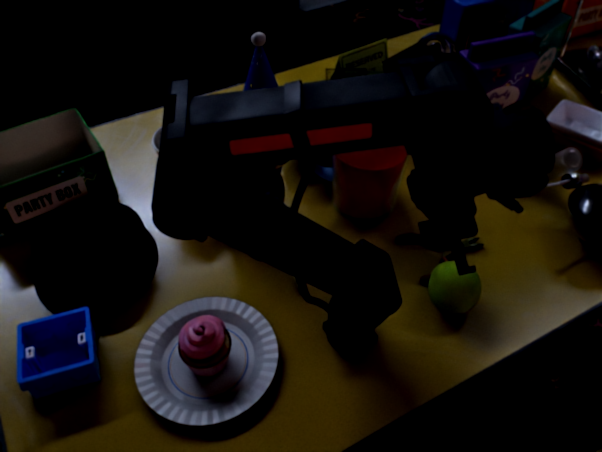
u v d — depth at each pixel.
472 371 0.710
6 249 0.854
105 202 0.848
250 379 0.699
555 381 1.506
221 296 0.791
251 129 0.463
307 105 0.466
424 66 0.485
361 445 0.646
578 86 1.139
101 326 0.759
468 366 0.715
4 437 0.654
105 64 2.621
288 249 0.558
